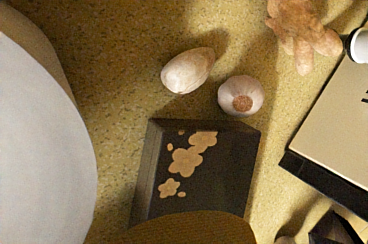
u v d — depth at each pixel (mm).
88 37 244
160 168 263
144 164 283
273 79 404
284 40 359
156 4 277
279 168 449
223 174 315
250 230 203
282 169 454
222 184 316
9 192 69
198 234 193
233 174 325
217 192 314
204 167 296
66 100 74
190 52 287
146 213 263
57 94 72
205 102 335
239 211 342
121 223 293
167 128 270
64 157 76
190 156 282
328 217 583
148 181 269
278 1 295
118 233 293
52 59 112
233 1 335
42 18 221
